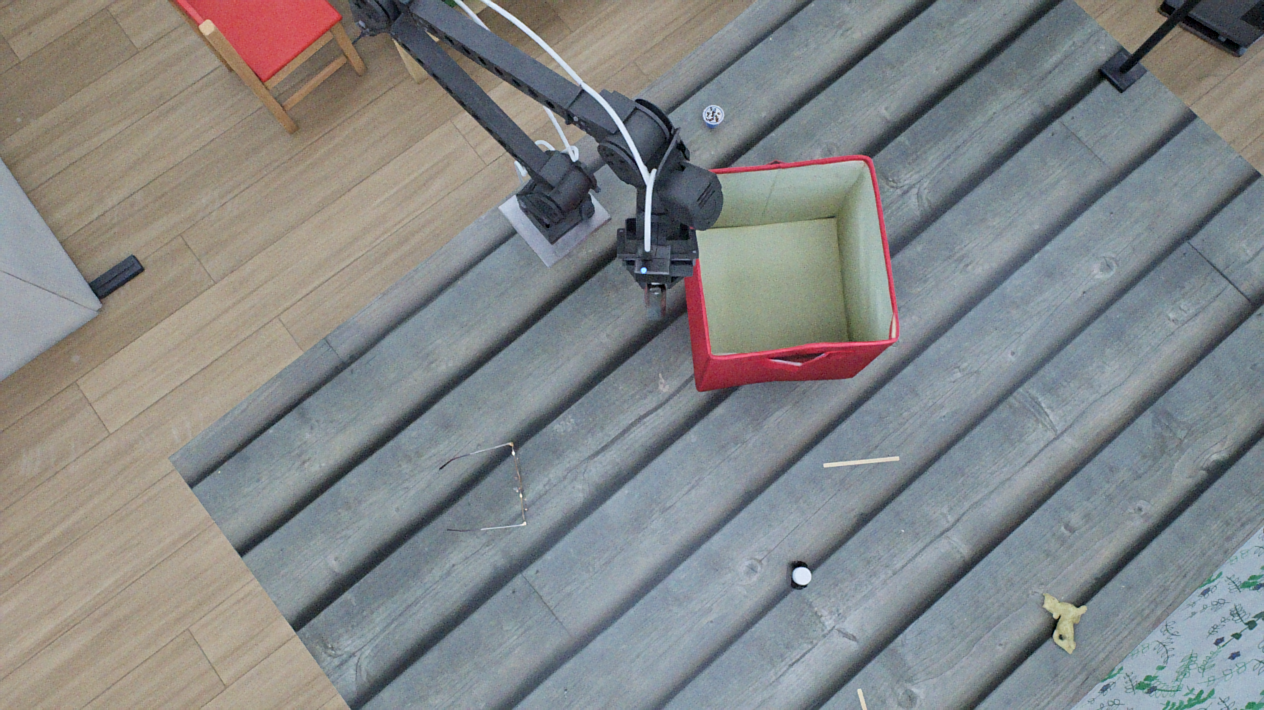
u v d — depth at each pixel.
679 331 1.524
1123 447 1.474
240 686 2.211
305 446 1.491
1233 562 1.415
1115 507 1.454
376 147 2.508
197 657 2.226
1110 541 1.443
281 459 1.487
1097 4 2.571
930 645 1.412
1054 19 1.638
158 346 2.395
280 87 2.549
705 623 1.423
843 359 1.327
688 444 1.484
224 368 2.380
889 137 1.594
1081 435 1.479
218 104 2.541
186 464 1.487
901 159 1.585
